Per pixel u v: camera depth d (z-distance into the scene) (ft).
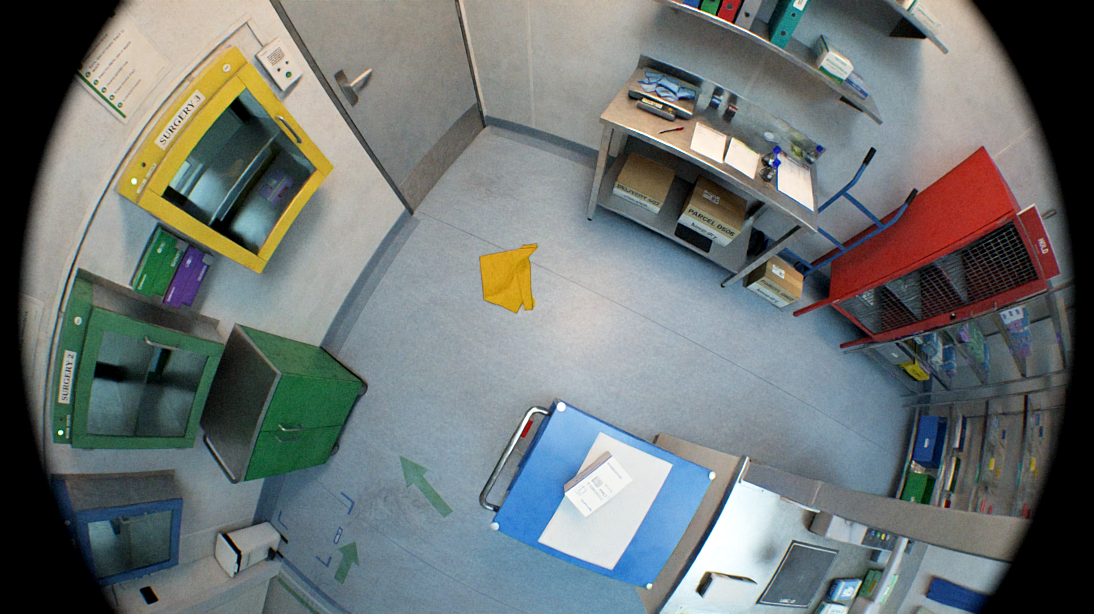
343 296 5.521
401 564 4.470
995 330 2.258
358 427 5.243
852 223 4.072
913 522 0.606
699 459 3.266
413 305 5.914
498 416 5.340
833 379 5.340
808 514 2.154
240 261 2.580
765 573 2.004
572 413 2.716
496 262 6.127
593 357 5.614
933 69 1.058
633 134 3.668
